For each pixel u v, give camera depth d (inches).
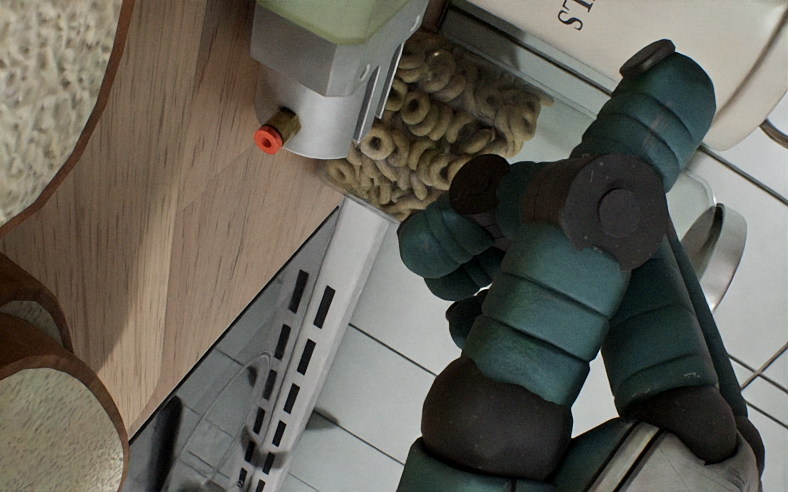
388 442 28.43
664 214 4.03
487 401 3.88
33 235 5.38
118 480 7.13
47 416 4.82
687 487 3.71
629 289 4.46
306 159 13.69
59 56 3.06
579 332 3.94
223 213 11.19
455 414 3.93
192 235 10.48
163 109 6.31
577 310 3.93
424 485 3.95
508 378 3.92
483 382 3.95
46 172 3.45
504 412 3.84
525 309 3.94
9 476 4.65
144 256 7.58
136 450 13.82
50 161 3.43
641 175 3.99
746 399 19.73
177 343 12.32
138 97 5.81
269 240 14.29
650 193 4.01
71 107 3.36
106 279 6.99
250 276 14.38
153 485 16.39
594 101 16.74
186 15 5.79
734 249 12.65
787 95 14.54
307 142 9.47
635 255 4.01
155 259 7.89
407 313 23.65
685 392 4.00
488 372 3.96
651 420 4.01
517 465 3.87
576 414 23.05
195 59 6.36
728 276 12.48
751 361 18.93
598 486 3.85
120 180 6.26
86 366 5.11
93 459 6.12
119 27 3.38
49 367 4.51
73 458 5.66
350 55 7.94
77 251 6.17
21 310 4.79
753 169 15.88
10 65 2.77
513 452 3.86
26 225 5.21
